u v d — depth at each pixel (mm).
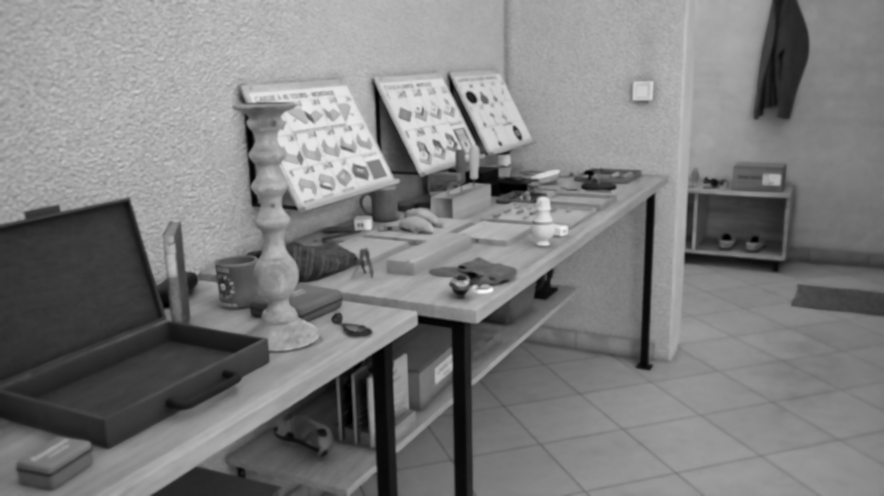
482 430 2691
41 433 1029
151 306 1332
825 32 4434
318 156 1989
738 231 4862
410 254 1794
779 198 4714
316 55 2132
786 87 4503
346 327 1388
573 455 2509
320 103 2089
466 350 1559
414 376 2146
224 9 1807
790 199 4391
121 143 1581
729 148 4800
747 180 4487
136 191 1625
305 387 1185
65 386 1160
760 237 4649
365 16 2328
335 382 2353
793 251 4748
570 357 3319
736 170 4503
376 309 1504
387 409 1499
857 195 4535
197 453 990
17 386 1094
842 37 4401
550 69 3214
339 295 1506
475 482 2364
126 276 1300
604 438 2615
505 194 2712
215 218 1839
